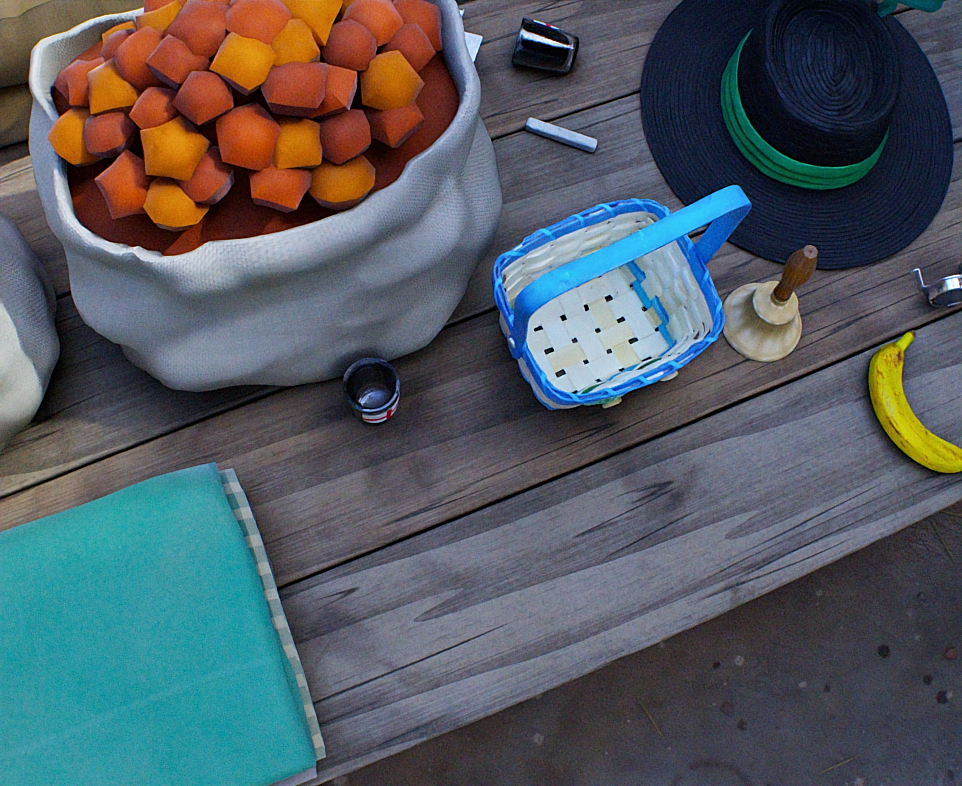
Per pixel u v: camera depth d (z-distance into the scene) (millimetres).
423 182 789
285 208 739
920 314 1045
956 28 1159
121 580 840
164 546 851
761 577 960
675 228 807
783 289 946
